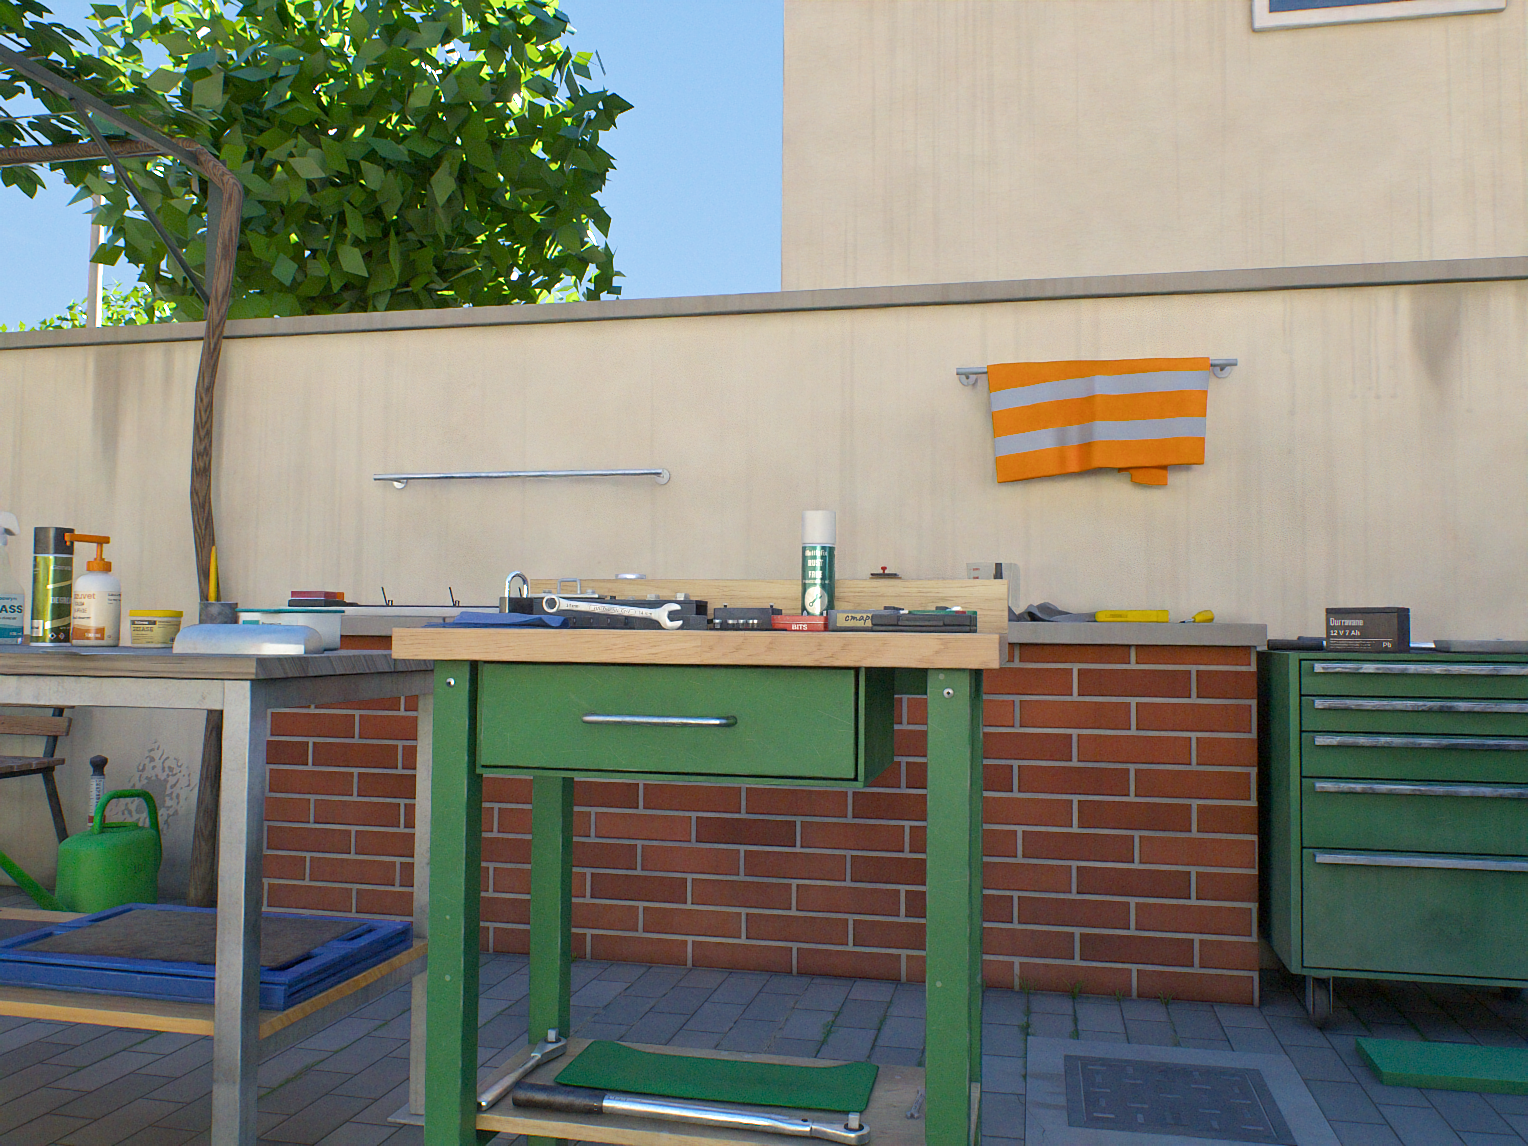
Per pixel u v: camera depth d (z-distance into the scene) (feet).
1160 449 10.116
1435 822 8.153
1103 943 9.191
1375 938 8.195
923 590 6.042
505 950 10.201
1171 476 10.359
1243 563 10.201
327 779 10.629
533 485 11.590
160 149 11.720
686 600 5.934
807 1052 7.913
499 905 10.232
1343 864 8.261
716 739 4.941
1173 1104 7.063
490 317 11.666
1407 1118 6.882
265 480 12.206
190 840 12.183
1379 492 10.003
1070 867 9.270
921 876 9.504
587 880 10.080
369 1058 7.700
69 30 10.388
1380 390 10.040
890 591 6.077
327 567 12.009
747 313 11.233
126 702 5.347
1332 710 8.325
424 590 11.775
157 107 11.490
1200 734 9.120
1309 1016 8.580
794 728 4.875
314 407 12.130
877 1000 9.057
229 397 12.343
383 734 10.537
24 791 12.629
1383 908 8.194
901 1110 5.342
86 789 12.470
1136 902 9.156
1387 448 10.006
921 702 9.572
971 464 10.723
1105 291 10.457
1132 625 9.169
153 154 12.255
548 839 6.195
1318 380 10.147
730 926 9.805
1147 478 10.213
